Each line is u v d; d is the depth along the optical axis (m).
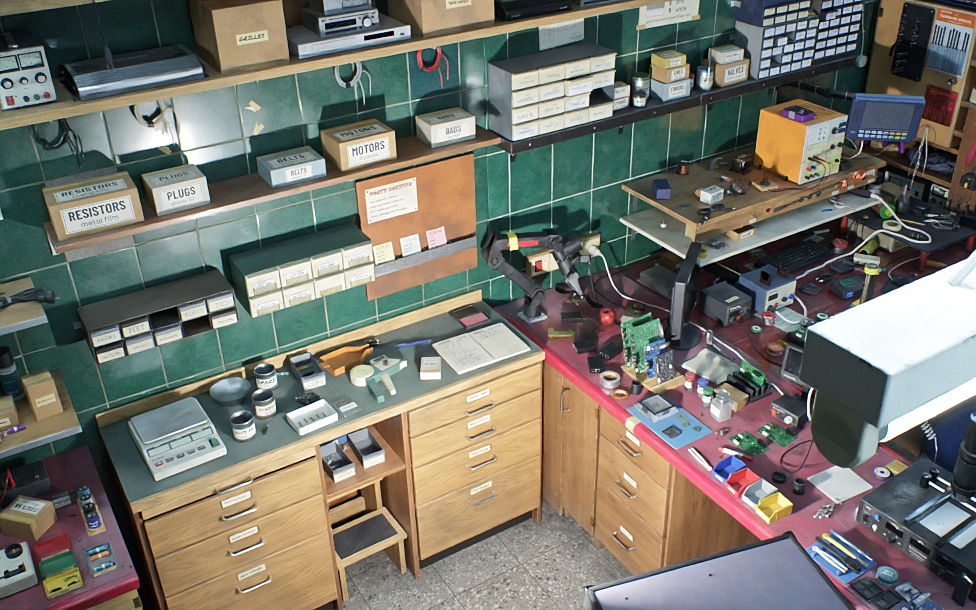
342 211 3.337
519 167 3.659
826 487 2.915
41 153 2.733
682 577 2.298
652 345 3.391
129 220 2.774
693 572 2.311
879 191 4.317
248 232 3.181
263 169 3.017
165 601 3.213
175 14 2.762
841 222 4.340
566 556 3.771
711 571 2.312
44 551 2.775
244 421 3.133
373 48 2.831
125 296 3.026
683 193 3.883
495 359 3.447
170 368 3.246
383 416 3.219
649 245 4.230
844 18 4.023
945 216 4.165
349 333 3.558
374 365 3.392
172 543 2.980
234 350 3.348
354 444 3.432
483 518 3.711
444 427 3.388
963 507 2.696
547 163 3.723
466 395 3.377
